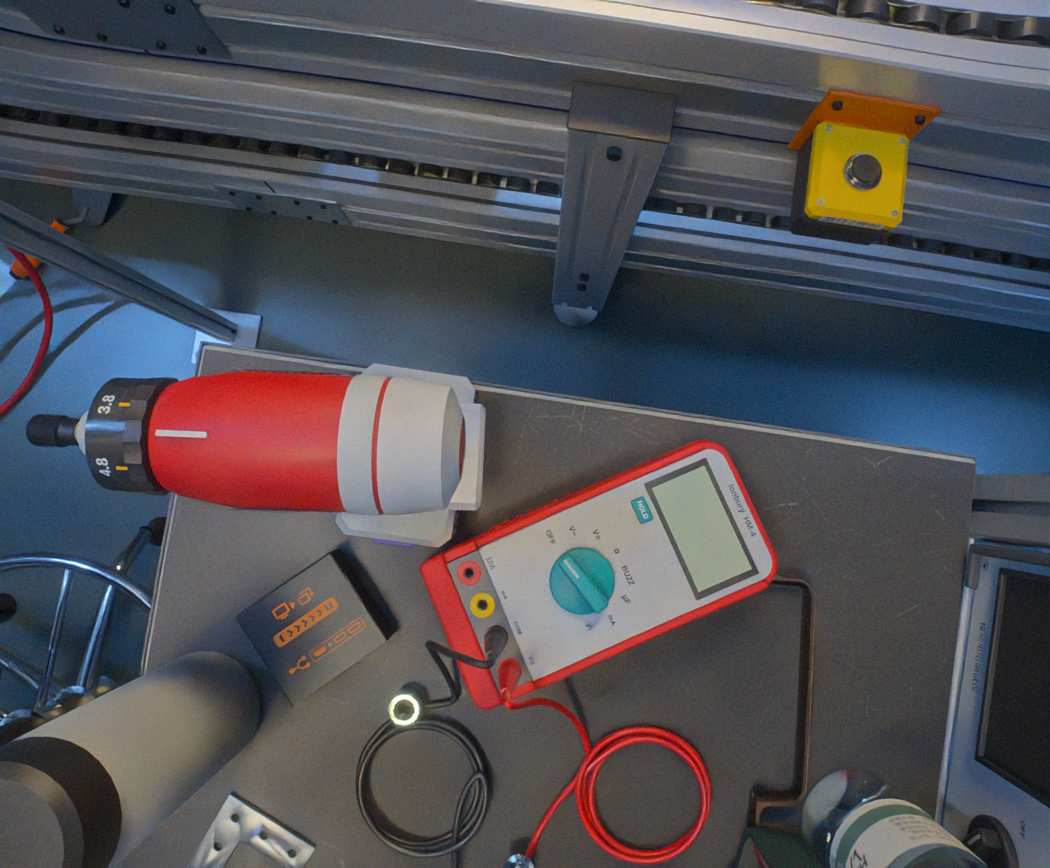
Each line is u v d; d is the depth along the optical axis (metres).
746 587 0.412
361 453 0.267
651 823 0.449
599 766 0.446
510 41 0.551
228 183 0.957
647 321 1.234
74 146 0.929
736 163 0.719
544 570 0.412
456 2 0.513
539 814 0.449
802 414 1.223
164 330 1.228
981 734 0.414
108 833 0.286
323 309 1.232
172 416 0.271
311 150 0.945
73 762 0.287
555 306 1.225
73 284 1.233
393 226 1.037
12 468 1.209
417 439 0.269
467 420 0.413
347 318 1.231
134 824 0.305
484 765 0.446
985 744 0.413
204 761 0.372
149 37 0.607
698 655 0.457
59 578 1.196
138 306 1.231
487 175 0.944
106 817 0.286
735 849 0.448
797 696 0.456
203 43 0.606
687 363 1.229
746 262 0.962
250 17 0.566
